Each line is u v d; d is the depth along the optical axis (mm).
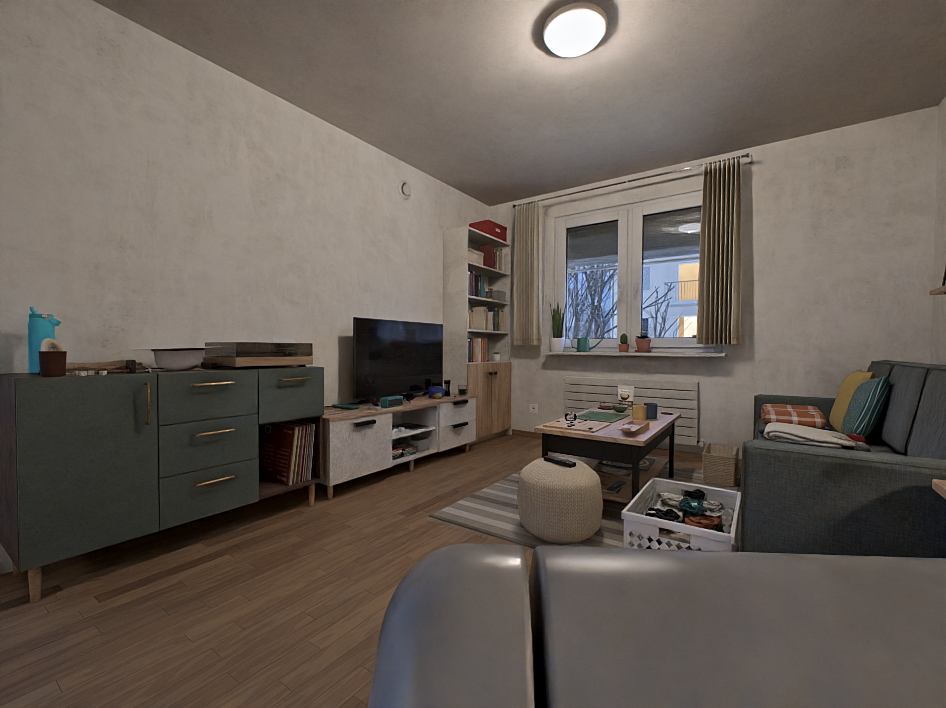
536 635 120
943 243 2510
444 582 112
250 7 1895
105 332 1918
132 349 2001
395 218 3397
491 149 3235
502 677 96
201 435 1839
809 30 2015
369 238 3179
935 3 1854
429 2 1862
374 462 2718
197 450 1859
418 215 3620
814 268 2984
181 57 2145
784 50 2150
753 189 3182
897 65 2259
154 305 2070
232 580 1633
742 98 2563
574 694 93
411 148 3225
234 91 2360
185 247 2176
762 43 2102
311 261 2778
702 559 120
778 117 2770
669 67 2284
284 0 1855
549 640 100
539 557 122
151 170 2050
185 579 1638
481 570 115
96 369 1686
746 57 2203
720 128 2911
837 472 1318
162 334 2099
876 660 95
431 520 2211
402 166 3451
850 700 91
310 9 1904
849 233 2874
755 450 1443
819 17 1936
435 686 96
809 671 94
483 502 2457
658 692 93
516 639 100
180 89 2144
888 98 2555
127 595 1531
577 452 2292
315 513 2297
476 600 107
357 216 3083
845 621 101
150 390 1713
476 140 3096
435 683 96
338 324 2963
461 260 3776
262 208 2503
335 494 2595
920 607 103
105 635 1318
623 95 2538
